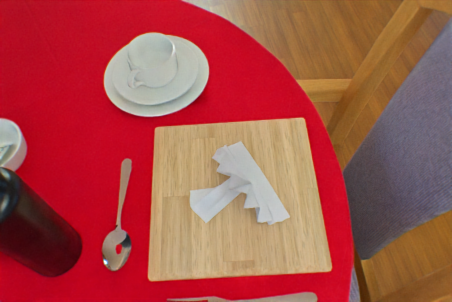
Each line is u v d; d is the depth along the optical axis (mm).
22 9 866
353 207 824
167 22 818
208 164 632
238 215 586
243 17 1901
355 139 1527
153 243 574
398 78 1662
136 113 685
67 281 565
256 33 1842
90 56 783
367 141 770
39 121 710
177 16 825
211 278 555
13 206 412
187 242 570
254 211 588
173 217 591
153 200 610
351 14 1868
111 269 563
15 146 673
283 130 656
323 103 1621
